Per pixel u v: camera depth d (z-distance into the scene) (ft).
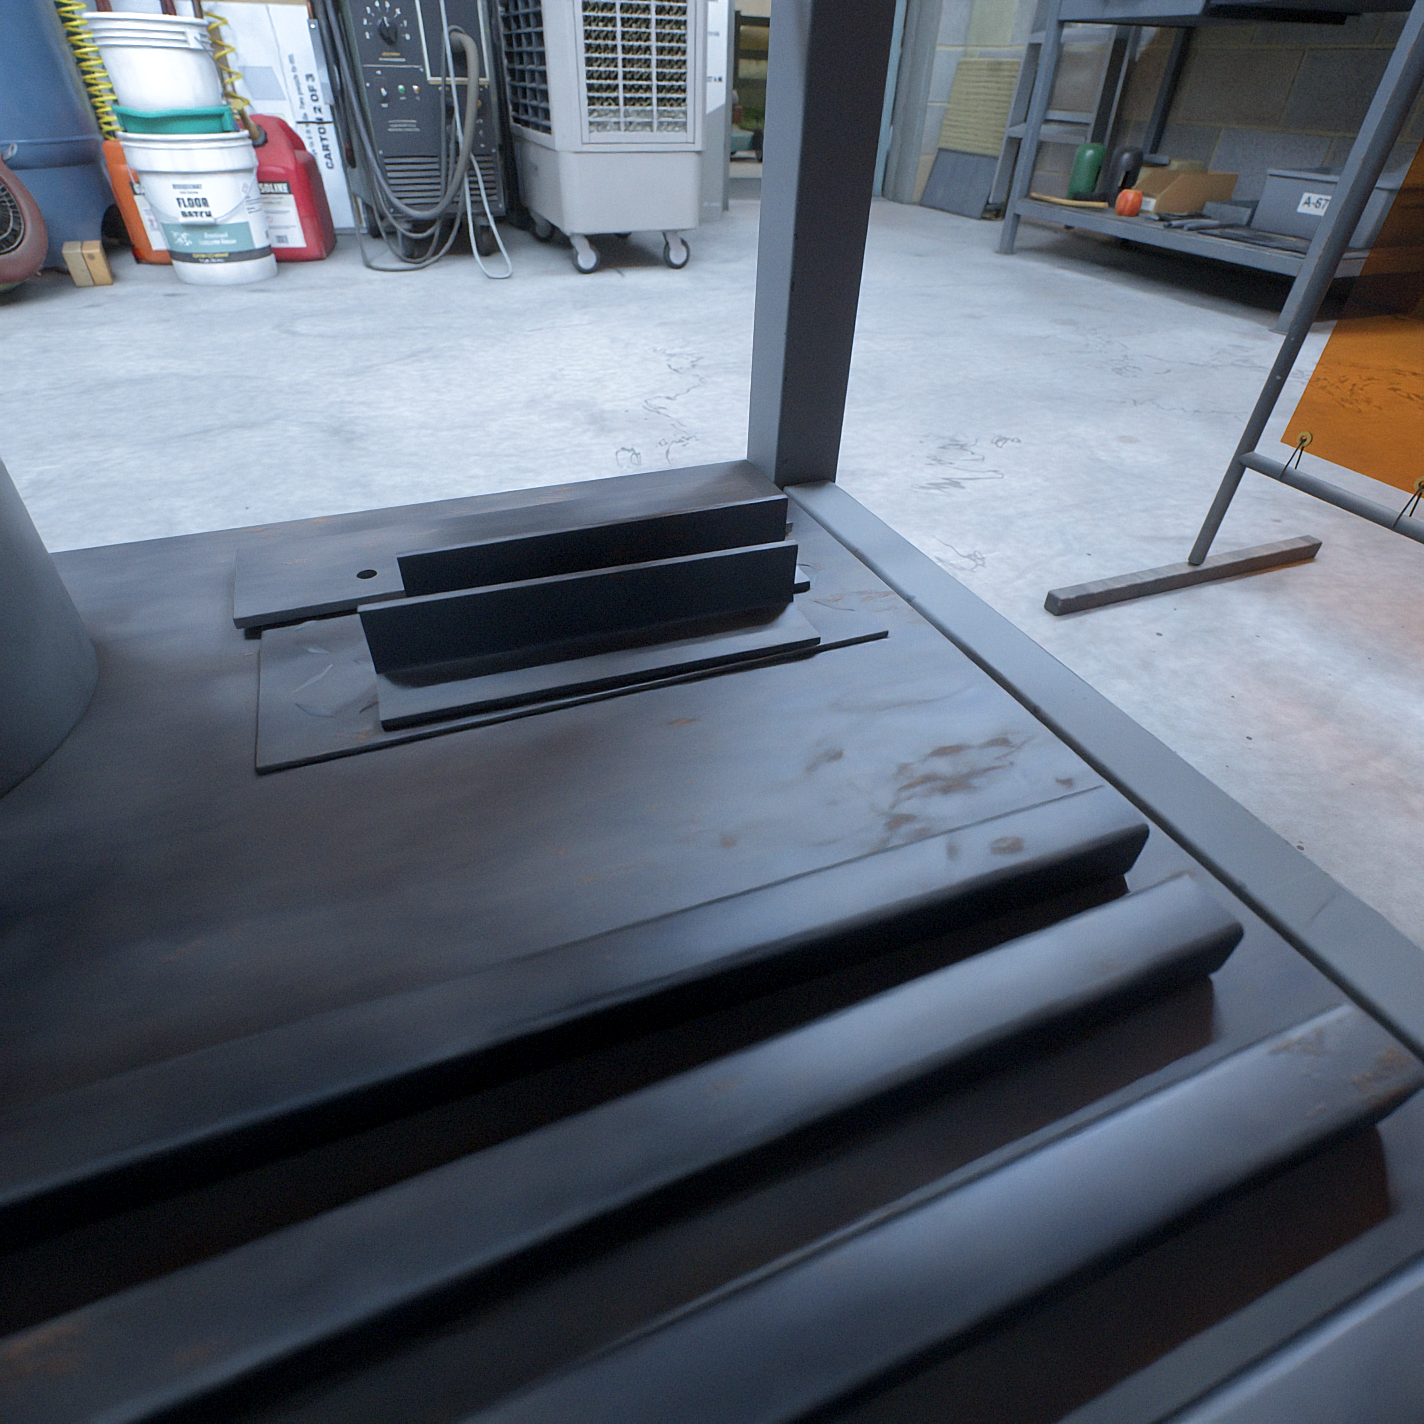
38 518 3.750
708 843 0.976
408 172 7.912
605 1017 0.724
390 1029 0.692
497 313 6.929
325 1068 0.665
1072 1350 0.596
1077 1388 0.579
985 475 4.395
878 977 0.837
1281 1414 0.506
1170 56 9.108
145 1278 0.619
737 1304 0.545
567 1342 0.594
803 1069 0.673
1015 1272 0.562
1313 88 8.039
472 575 1.294
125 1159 0.611
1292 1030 0.712
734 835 0.987
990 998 0.728
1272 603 3.392
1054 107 10.854
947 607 1.435
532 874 0.933
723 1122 0.638
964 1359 0.591
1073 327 6.991
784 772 1.077
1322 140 8.064
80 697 1.127
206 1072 0.660
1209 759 2.608
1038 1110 0.734
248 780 1.042
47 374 5.385
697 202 8.105
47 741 1.058
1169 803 1.061
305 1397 0.566
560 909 0.895
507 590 1.168
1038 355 6.277
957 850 0.865
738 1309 0.542
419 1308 0.555
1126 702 2.835
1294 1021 0.809
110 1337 0.523
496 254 8.992
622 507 1.623
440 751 1.094
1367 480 4.459
